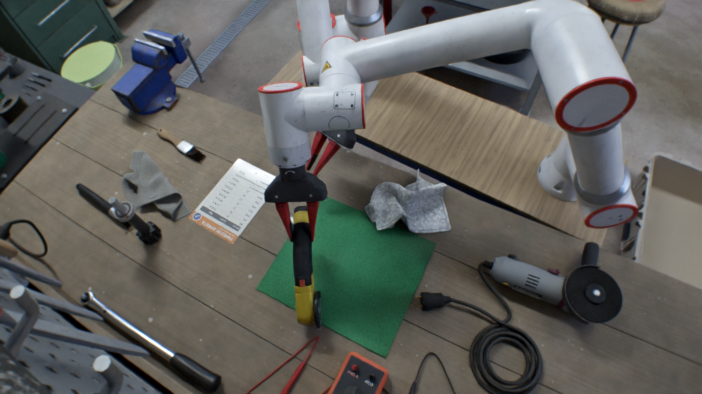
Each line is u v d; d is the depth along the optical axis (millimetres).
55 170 1154
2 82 1557
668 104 2210
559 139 1166
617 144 682
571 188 1029
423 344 835
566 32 579
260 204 1037
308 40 939
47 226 1056
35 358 360
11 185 1141
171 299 927
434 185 979
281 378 823
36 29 2294
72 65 2238
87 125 1236
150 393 520
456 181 1128
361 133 1233
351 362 792
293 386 813
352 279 915
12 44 2448
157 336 884
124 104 1203
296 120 701
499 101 2306
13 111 1398
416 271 913
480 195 1117
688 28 2536
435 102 1273
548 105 2265
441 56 700
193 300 922
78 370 416
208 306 922
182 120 1209
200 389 821
